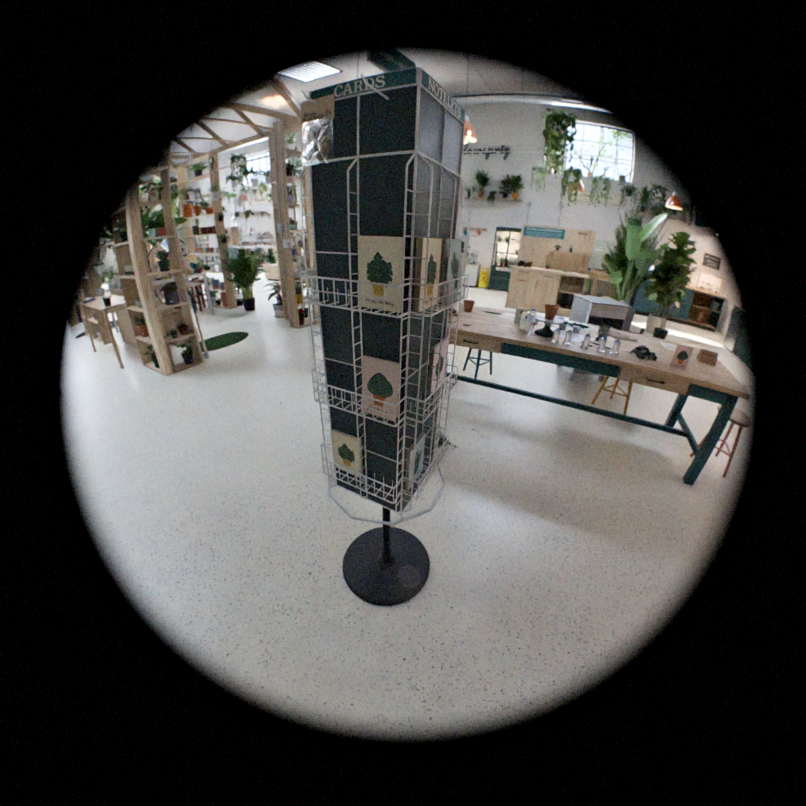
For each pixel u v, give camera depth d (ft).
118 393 8.615
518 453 6.985
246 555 4.439
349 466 3.126
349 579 4.178
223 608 3.677
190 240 18.169
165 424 7.339
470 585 4.226
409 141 1.649
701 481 6.106
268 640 3.399
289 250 13.279
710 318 21.591
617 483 6.135
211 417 7.750
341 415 2.916
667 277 16.234
